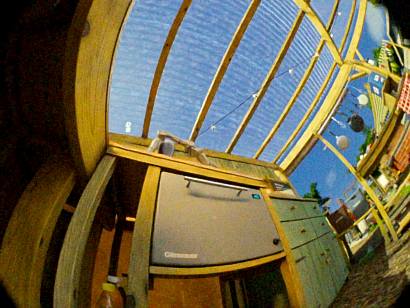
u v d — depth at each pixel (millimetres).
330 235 677
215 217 381
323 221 787
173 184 415
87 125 251
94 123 284
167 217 323
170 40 850
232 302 531
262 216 453
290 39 926
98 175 318
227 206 432
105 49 187
